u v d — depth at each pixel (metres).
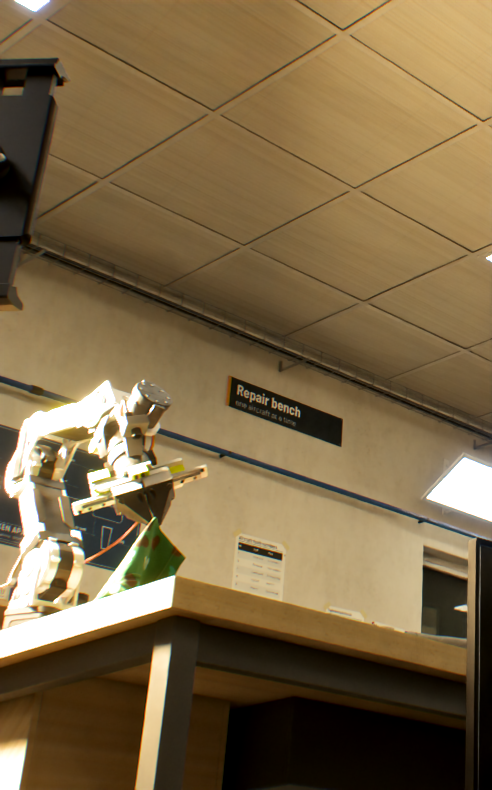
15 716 2.002
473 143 4.487
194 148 4.527
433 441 6.349
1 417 4.734
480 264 5.222
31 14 3.916
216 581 5.199
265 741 2.209
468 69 4.134
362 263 5.220
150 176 4.683
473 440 6.568
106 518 4.921
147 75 4.201
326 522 5.701
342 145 4.503
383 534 5.930
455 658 2.065
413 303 5.517
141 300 5.320
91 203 4.845
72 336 5.039
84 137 4.480
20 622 2.185
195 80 4.197
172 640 1.734
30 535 2.260
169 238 5.060
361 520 5.855
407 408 6.281
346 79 4.184
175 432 5.256
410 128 4.413
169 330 5.379
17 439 4.753
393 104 4.297
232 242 5.077
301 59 4.094
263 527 5.443
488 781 1.114
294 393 5.778
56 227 4.996
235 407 5.510
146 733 1.704
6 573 4.585
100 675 2.057
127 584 1.977
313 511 5.665
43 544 2.231
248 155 4.561
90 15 3.935
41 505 2.306
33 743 1.965
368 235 5.028
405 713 2.335
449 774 2.406
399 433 6.191
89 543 4.842
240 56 4.090
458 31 3.975
